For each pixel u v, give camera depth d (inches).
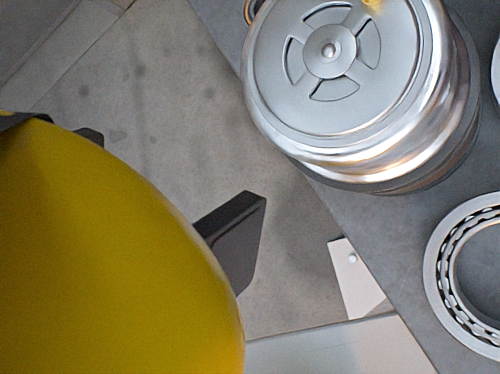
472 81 7.57
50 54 63.65
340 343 12.96
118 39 58.97
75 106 61.31
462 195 10.08
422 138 6.93
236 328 2.43
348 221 11.05
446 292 9.38
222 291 2.41
